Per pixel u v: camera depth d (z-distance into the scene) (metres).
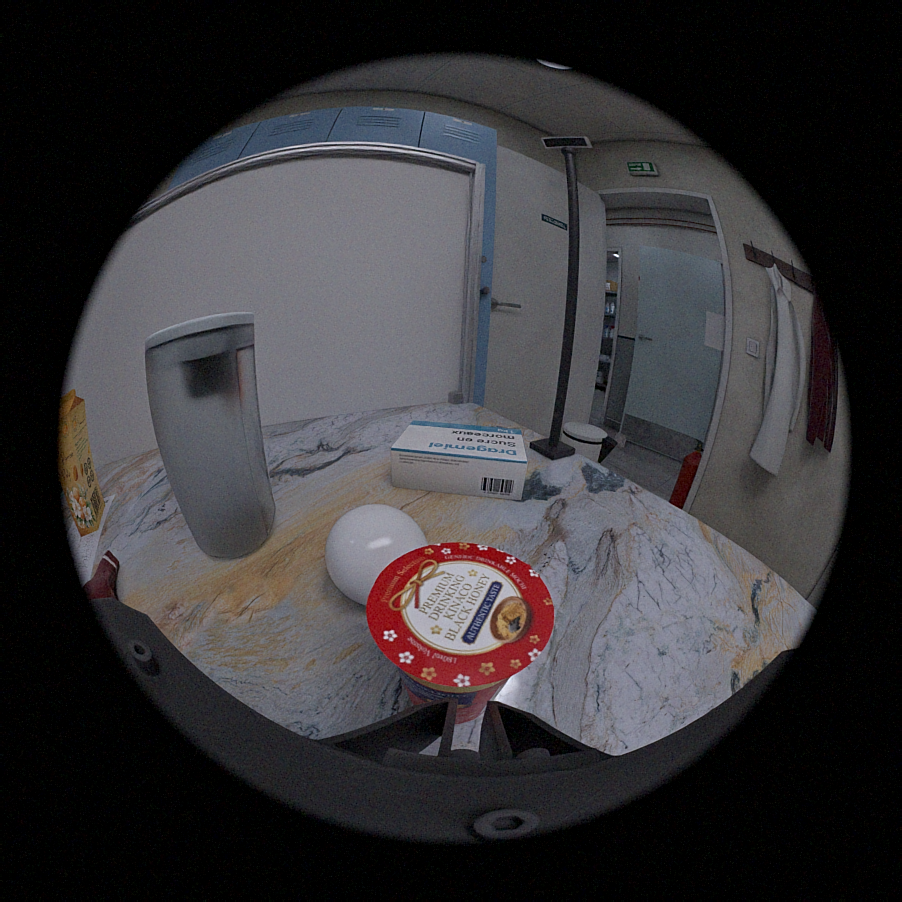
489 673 0.076
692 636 0.159
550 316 1.462
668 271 1.879
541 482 0.413
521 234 1.197
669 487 1.862
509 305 1.263
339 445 0.496
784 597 0.124
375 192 0.475
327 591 0.220
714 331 1.063
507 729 0.055
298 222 0.431
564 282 1.418
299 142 0.379
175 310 0.357
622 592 0.225
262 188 0.336
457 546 0.132
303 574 0.233
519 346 1.446
